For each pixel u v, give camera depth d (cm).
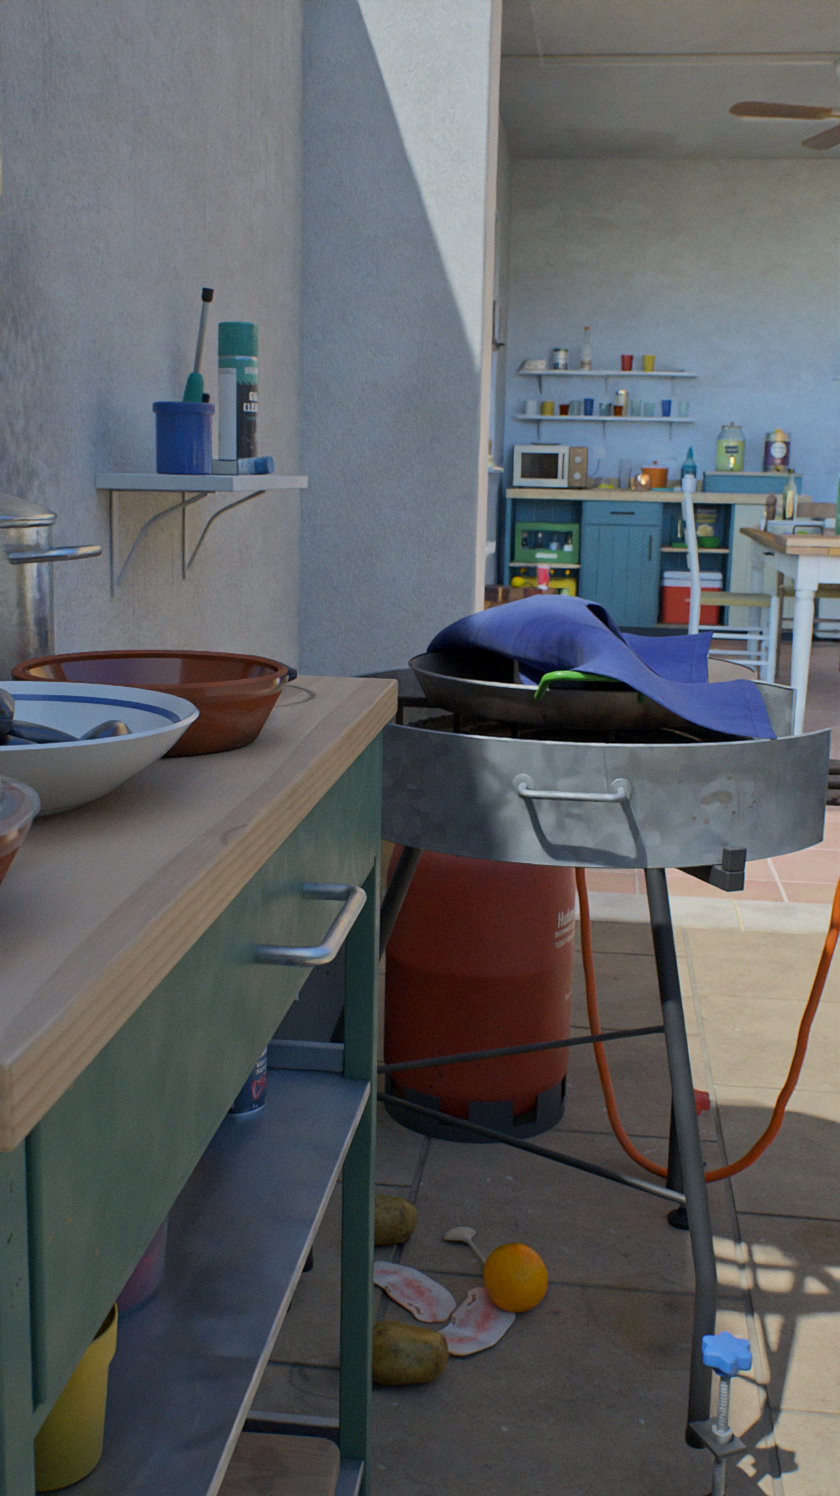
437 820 142.8
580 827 138.2
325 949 76.6
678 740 145.9
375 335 325.6
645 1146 229.3
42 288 178.2
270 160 291.3
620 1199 212.4
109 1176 53.9
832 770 169.9
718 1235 203.0
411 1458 156.0
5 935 53.3
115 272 204.0
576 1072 257.1
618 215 944.2
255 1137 112.1
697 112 812.3
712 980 305.4
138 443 217.3
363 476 331.5
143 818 71.2
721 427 960.2
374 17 313.7
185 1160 64.3
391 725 144.8
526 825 139.1
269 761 85.5
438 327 323.7
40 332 178.2
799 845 146.8
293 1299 185.1
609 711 147.1
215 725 85.7
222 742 87.0
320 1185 104.9
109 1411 79.4
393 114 316.8
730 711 144.5
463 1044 225.9
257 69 277.8
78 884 59.9
